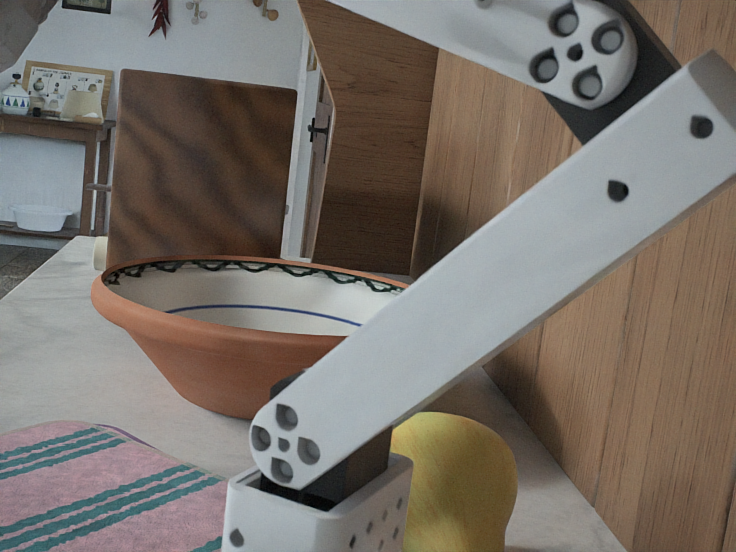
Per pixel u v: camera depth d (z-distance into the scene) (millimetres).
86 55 5893
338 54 1227
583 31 199
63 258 1131
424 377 223
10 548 445
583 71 202
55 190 6025
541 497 593
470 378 836
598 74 202
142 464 559
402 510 278
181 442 610
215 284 805
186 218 861
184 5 5900
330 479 250
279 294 820
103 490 519
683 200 194
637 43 206
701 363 465
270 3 5950
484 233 213
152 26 5903
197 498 523
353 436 232
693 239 485
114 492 518
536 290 209
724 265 452
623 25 197
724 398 440
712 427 448
